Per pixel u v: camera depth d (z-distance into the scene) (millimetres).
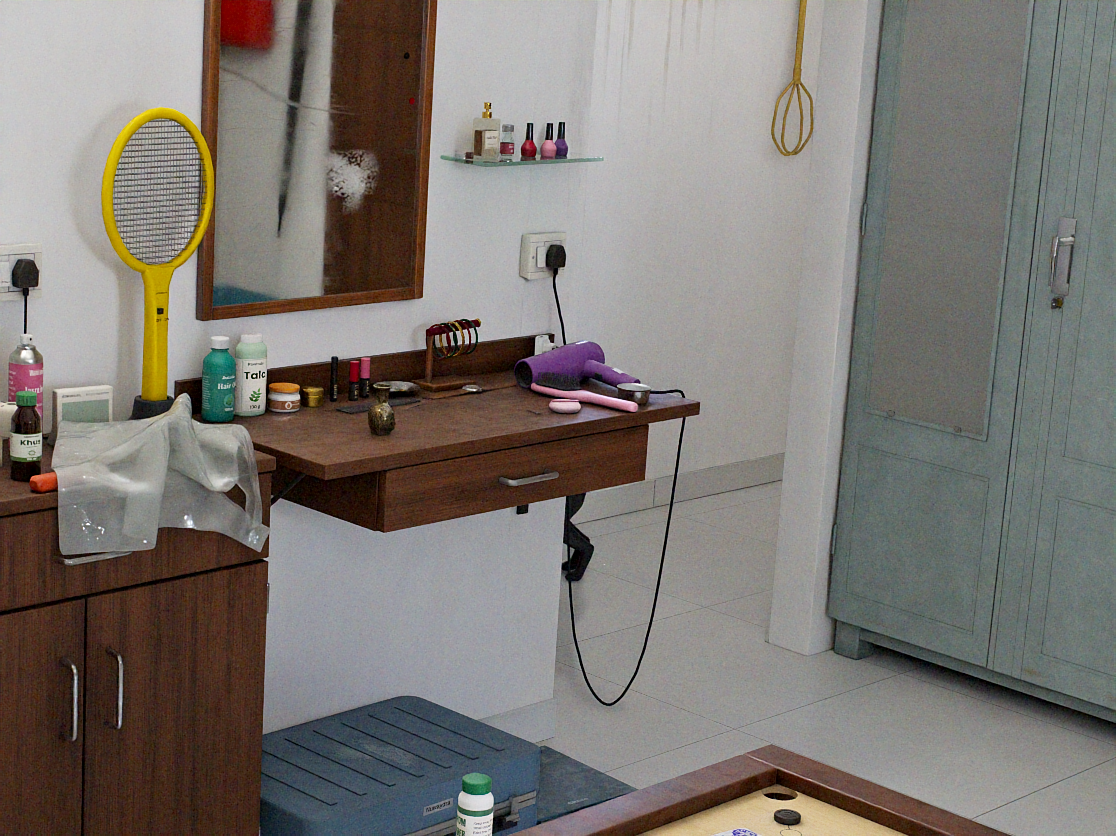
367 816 3732
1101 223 4612
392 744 4010
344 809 3716
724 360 6593
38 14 3426
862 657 5251
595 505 6289
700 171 6343
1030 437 4793
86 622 3335
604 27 5943
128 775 3449
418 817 3825
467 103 4107
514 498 3830
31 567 3242
